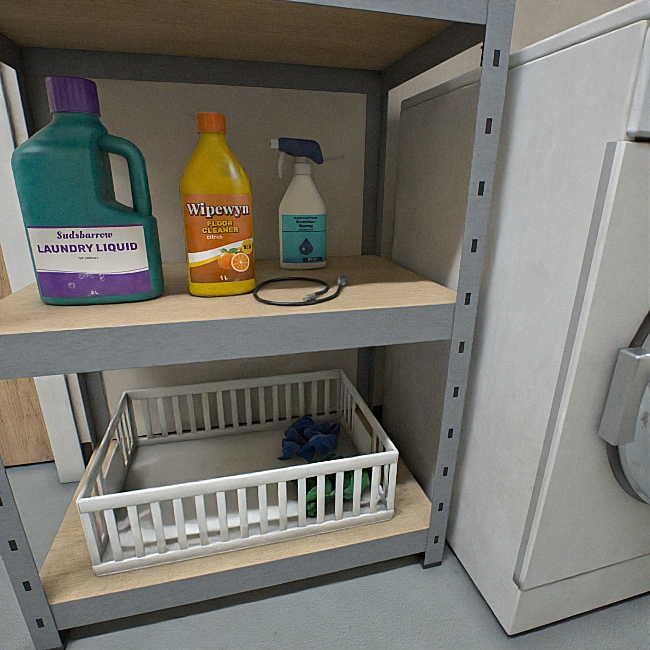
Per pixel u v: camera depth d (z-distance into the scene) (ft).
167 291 2.071
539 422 1.737
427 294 2.052
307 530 2.282
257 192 2.850
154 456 2.942
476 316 2.127
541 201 1.635
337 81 2.720
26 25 1.951
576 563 1.968
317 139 2.836
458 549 2.472
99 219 1.716
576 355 1.528
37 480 3.172
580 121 1.428
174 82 2.498
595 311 1.473
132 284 1.839
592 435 1.689
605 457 1.758
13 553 1.762
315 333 1.792
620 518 1.939
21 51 2.259
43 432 3.269
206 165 1.790
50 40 2.166
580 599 2.100
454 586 2.362
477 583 2.291
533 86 1.625
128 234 1.771
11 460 3.276
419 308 1.882
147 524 2.350
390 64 2.617
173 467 2.830
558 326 1.599
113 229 1.742
